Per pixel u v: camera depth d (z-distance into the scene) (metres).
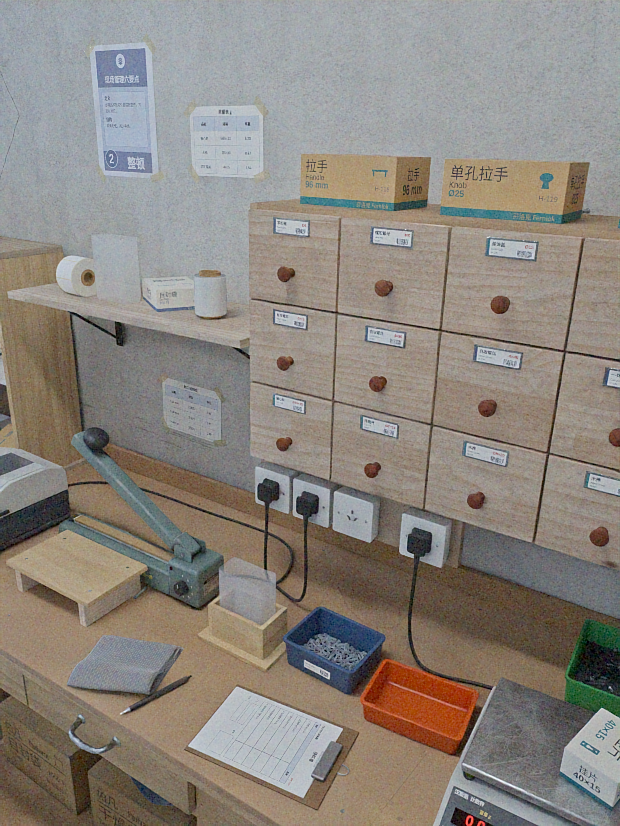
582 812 0.912
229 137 1.552
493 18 1.189
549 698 1.098
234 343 1.367
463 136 1.273
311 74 1.401
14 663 1.327
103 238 1.870
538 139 1.205
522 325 1.020
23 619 1.417
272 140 1.495
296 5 1.376
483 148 1.260
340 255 1.153
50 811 1.790
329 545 1.706
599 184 1.174
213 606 1.343
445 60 1.252
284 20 1.399
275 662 1.315
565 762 0.951
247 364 1.722
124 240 1.829
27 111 1.886
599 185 1.174
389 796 1.054
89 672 1.252
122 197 1.787
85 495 1.914
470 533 1.513
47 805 1.806
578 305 0.969
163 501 1.893
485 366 1.071
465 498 1.159
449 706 1.222
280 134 1.480
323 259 1.173
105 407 2.080
